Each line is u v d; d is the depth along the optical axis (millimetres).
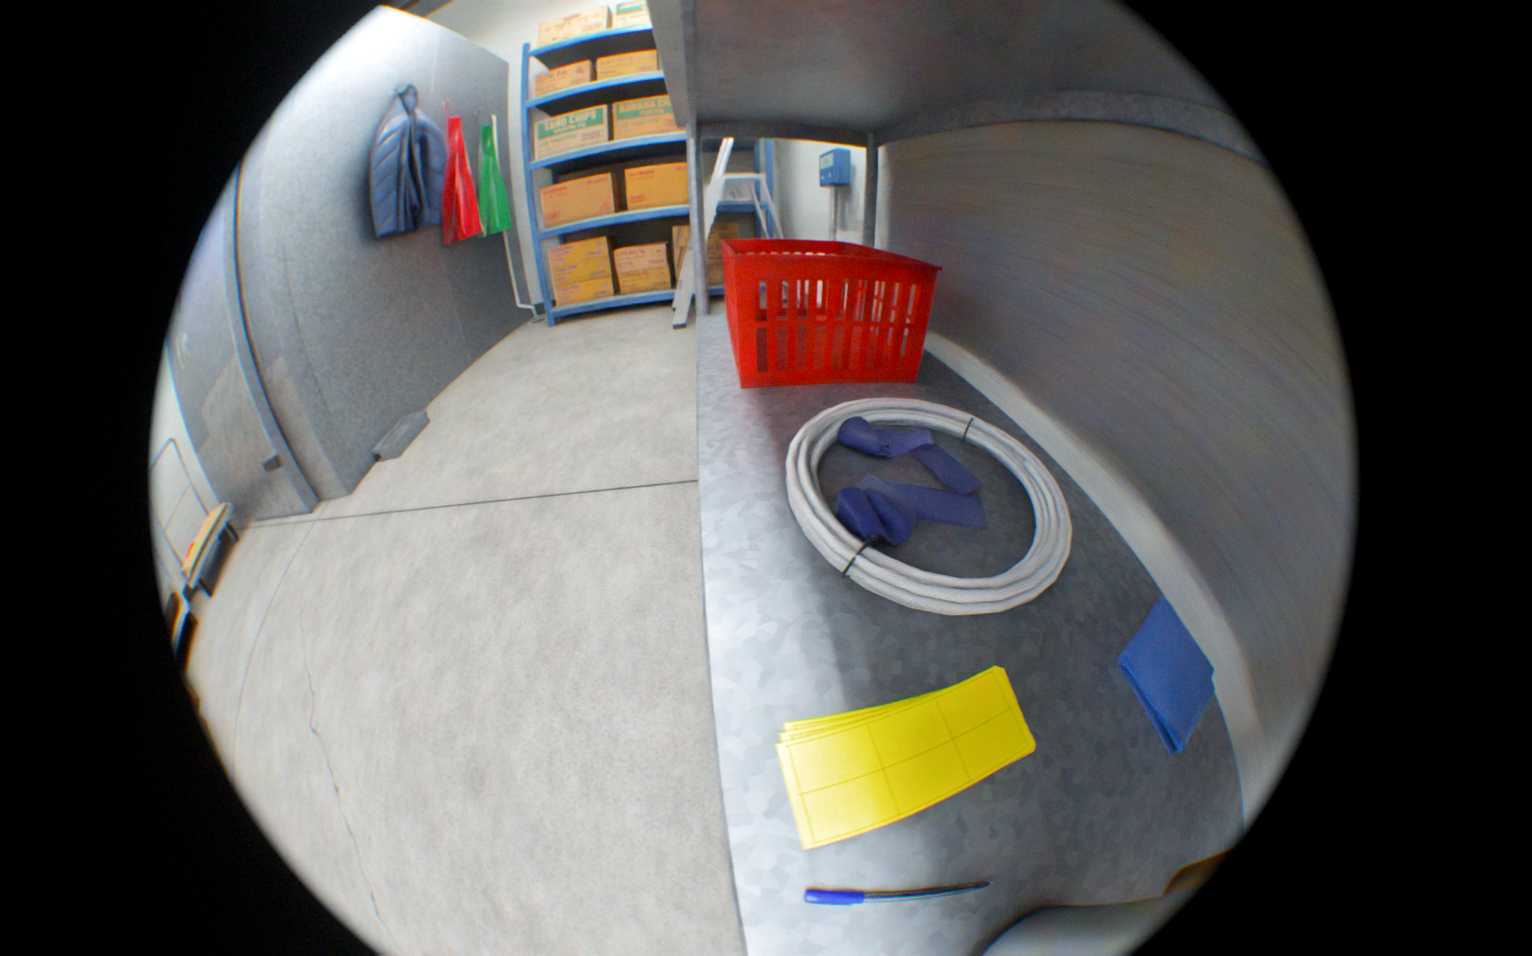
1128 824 92
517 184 1770
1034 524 386
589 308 2070
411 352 1149
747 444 523
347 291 669
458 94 768
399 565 608
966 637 285
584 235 2174
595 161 1776
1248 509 146
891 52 263
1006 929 69
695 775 378
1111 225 278
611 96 1378
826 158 1074
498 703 423
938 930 90
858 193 1085
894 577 305
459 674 446
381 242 776
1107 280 329
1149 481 324
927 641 287
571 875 239
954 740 210
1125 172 199
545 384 1326
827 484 454
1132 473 357
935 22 151
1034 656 257
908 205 816
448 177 988
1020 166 399
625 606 585
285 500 633
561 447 963
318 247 436
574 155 1420
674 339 1639
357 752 255
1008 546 363
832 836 166
